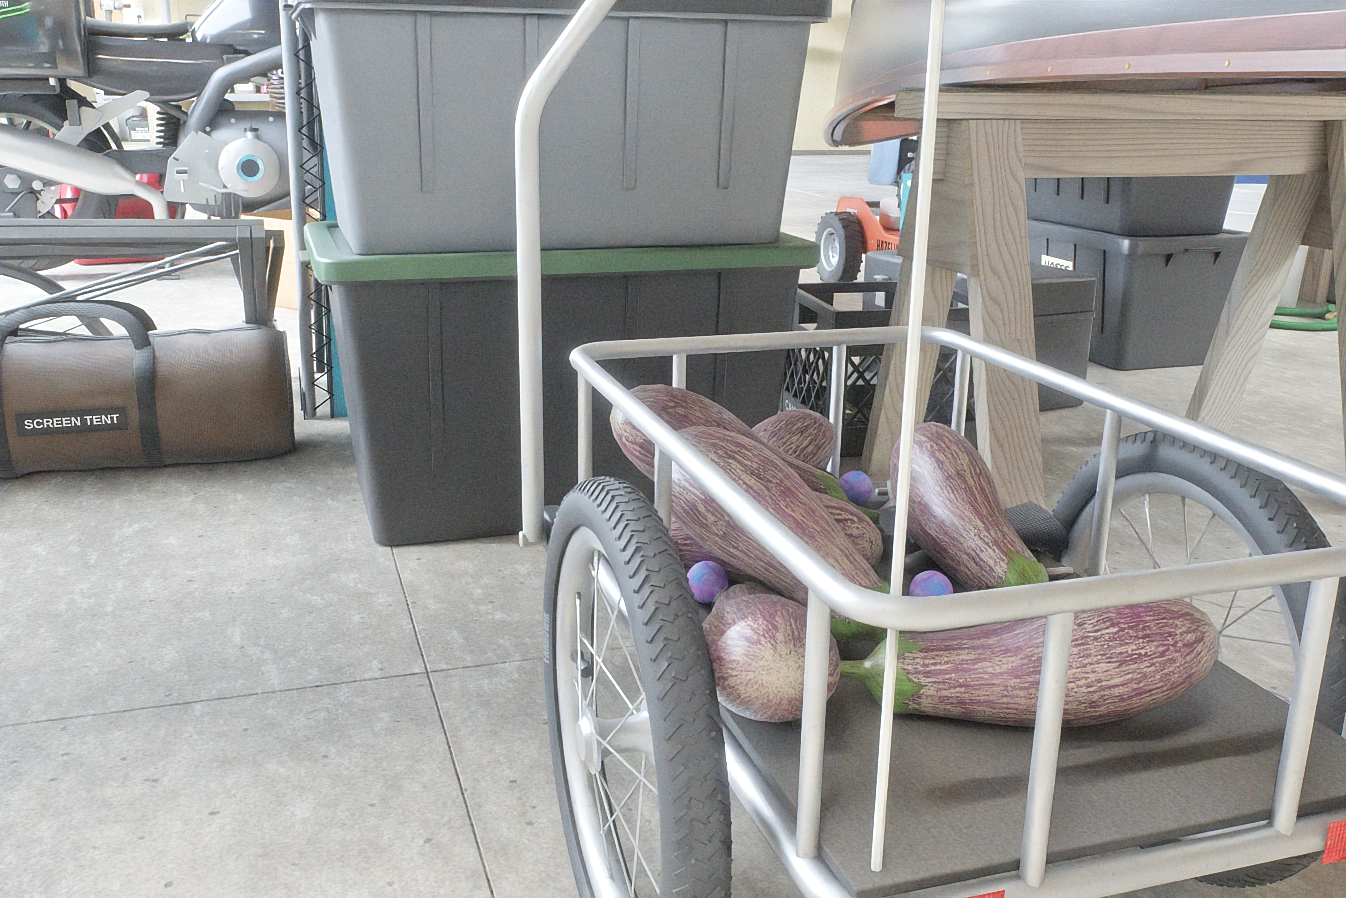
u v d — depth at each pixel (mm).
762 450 998
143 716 1365
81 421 2085
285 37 2038
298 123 2136
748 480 967
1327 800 790
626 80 1752
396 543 1861
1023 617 659
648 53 1748
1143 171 1987
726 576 1056
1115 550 1888
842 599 658
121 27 3977
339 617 1620
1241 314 2293
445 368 1788
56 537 1884
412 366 1772
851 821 756
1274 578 705
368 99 1657
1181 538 1941
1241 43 1289
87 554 1820
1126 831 750
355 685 1440
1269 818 778
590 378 1133
